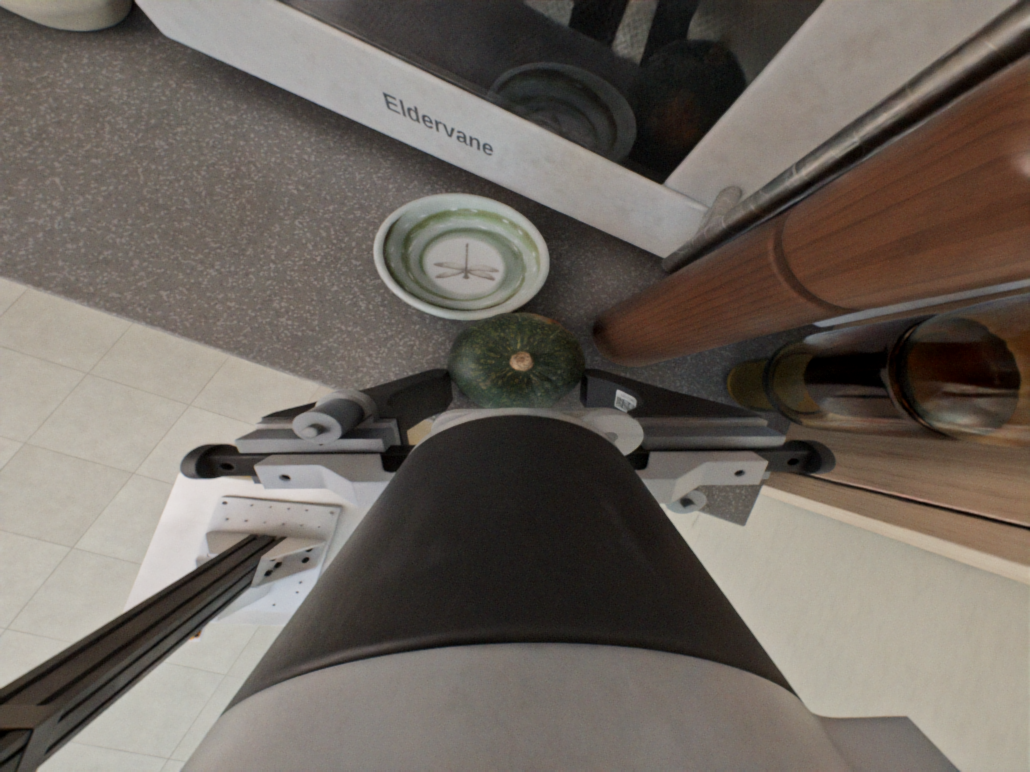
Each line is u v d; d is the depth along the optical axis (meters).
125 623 0.327
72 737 0.256
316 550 0.531
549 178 0.163
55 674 0.263
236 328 0.166
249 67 0.159
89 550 0.867
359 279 0.178
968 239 0.053
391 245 0.165
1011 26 0.052
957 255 0.056
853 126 0.074
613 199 0.162
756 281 0.088
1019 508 0.118
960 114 0.050
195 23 0.145
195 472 0.079
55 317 0.901
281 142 0.178
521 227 0.176
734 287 0.095
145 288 0.160
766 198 0.097
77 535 0.866
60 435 0.879
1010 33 0.053
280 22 0.130
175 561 0.510
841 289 0.074
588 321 0.199
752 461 0.079
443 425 0.066
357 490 0.070
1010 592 0.413
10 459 0.856
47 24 0.161
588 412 0.072
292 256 0.173
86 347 0.907
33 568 0.844
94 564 0.866
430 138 0.164
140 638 0.306
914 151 0.055
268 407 0.972
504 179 0.175
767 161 0.118
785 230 0.079
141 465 0.904
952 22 0.073
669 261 0.144
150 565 0.505
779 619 0.610
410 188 0.188
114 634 0.306
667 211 0.157
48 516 0.859
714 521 0.854
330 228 0.178
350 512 0.559
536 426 0.056
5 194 0.154
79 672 0.267
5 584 0.832
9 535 0.842
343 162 0.183
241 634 0.908
